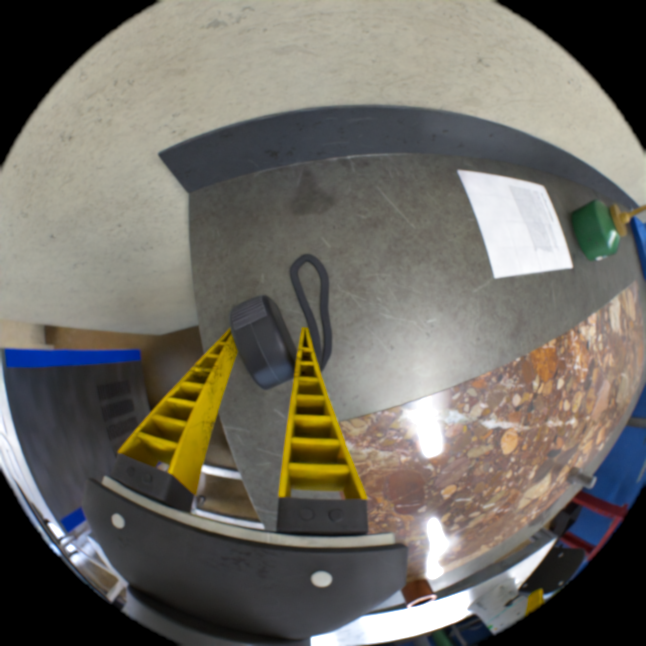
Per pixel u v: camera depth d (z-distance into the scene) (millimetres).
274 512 189
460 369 209
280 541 60
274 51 89
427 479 197
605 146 110
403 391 205
